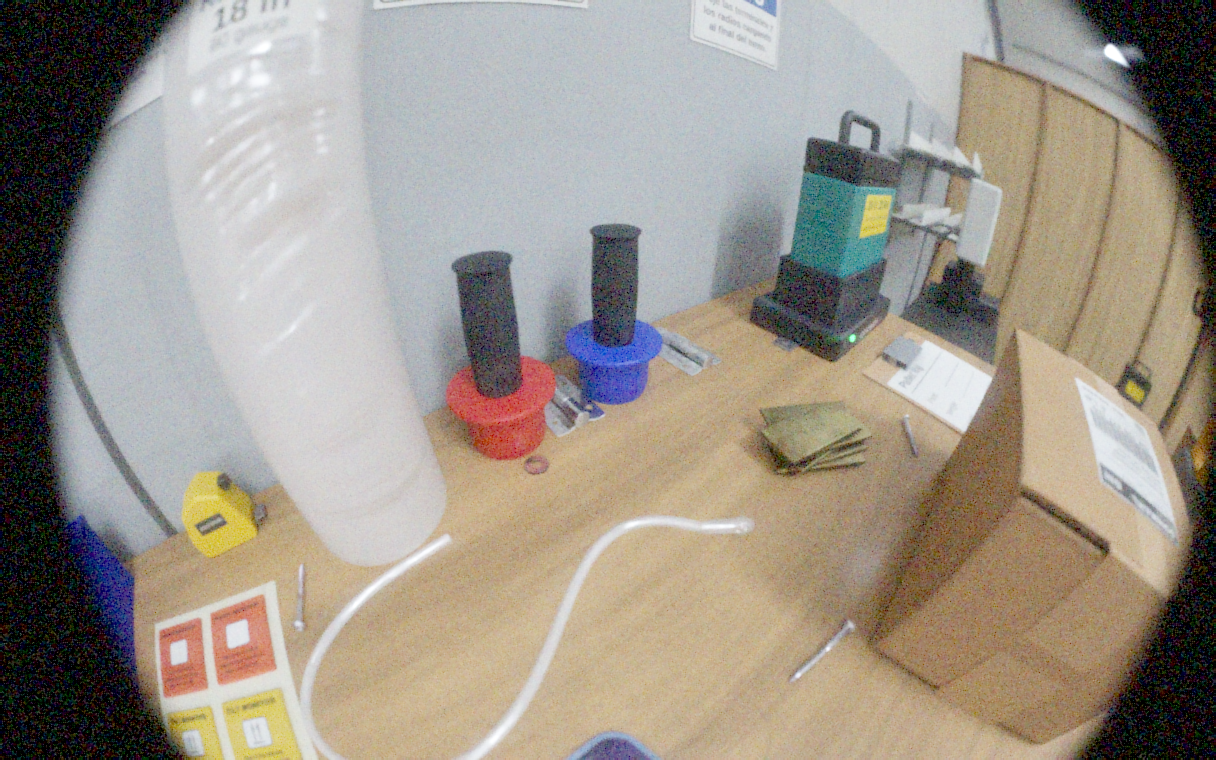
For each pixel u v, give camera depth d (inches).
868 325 22.23
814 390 18.42
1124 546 3.01
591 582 10.64
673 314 24.22
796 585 10.48
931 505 12.53
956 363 21.07
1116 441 5.30
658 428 16.05
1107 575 3.11
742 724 7.26
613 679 8.34
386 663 7.78
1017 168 59.52
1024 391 7.13
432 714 6.94
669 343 20.66
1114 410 6.41
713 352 20.83
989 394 11.19
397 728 6.38
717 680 8.30
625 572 10.96
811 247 19.81
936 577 6.82
